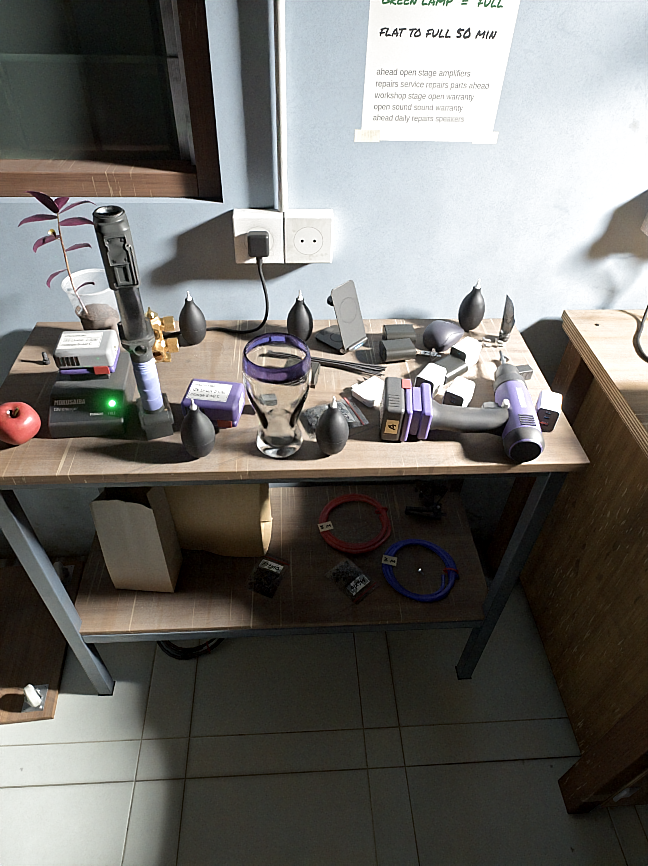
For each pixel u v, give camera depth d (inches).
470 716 54.80
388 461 34.52
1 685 54.89
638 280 45.64
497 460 34.84
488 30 33.42
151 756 51.46
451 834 47.77
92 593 49.70
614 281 45.58
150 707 54.57
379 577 51.71
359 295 45.14
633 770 40.86
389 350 40.75
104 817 47.94
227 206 39.72
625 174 39.75
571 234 42.61
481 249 43.04
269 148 37.27
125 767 50.75
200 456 33.55
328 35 33.20
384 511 56.39
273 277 43.64
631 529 42.26
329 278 43.98
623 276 45.31
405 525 56.08
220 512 48.80
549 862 46.52
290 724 53.83
